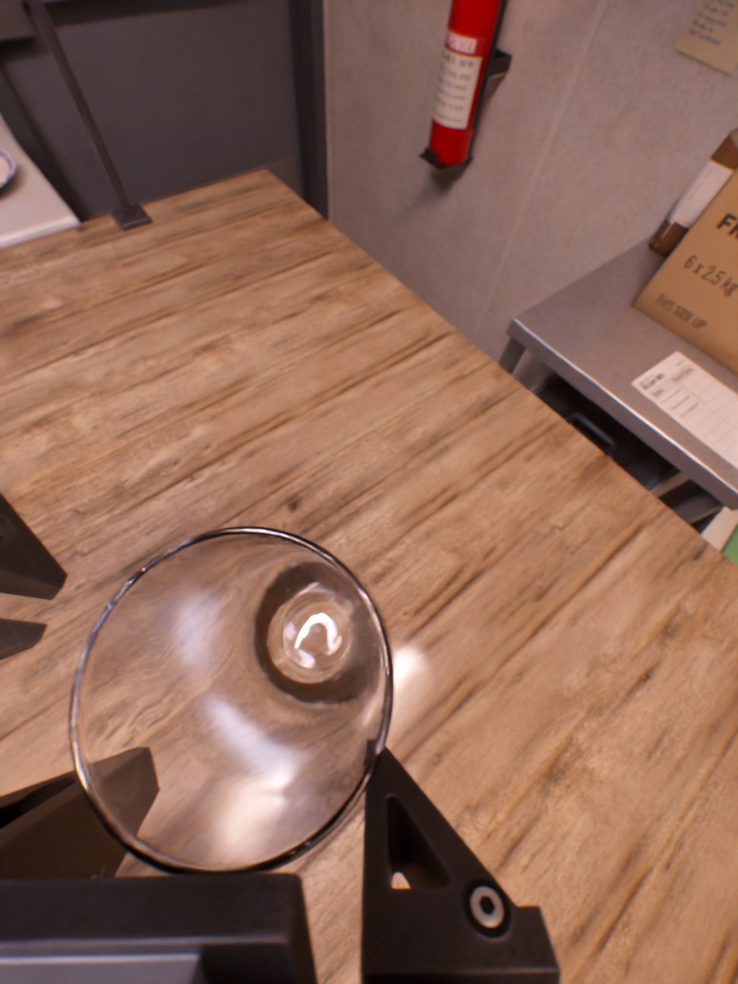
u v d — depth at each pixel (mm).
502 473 553
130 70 1196
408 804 87
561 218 1100
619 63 843
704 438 619
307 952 55
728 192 576
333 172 1717
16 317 624
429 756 393
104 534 473
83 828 84
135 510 490
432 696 418
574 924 343
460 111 1045
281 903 51
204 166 1498
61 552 460
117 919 50
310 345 641
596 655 449
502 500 533
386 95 1315
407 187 1452
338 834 360
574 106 942
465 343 668
